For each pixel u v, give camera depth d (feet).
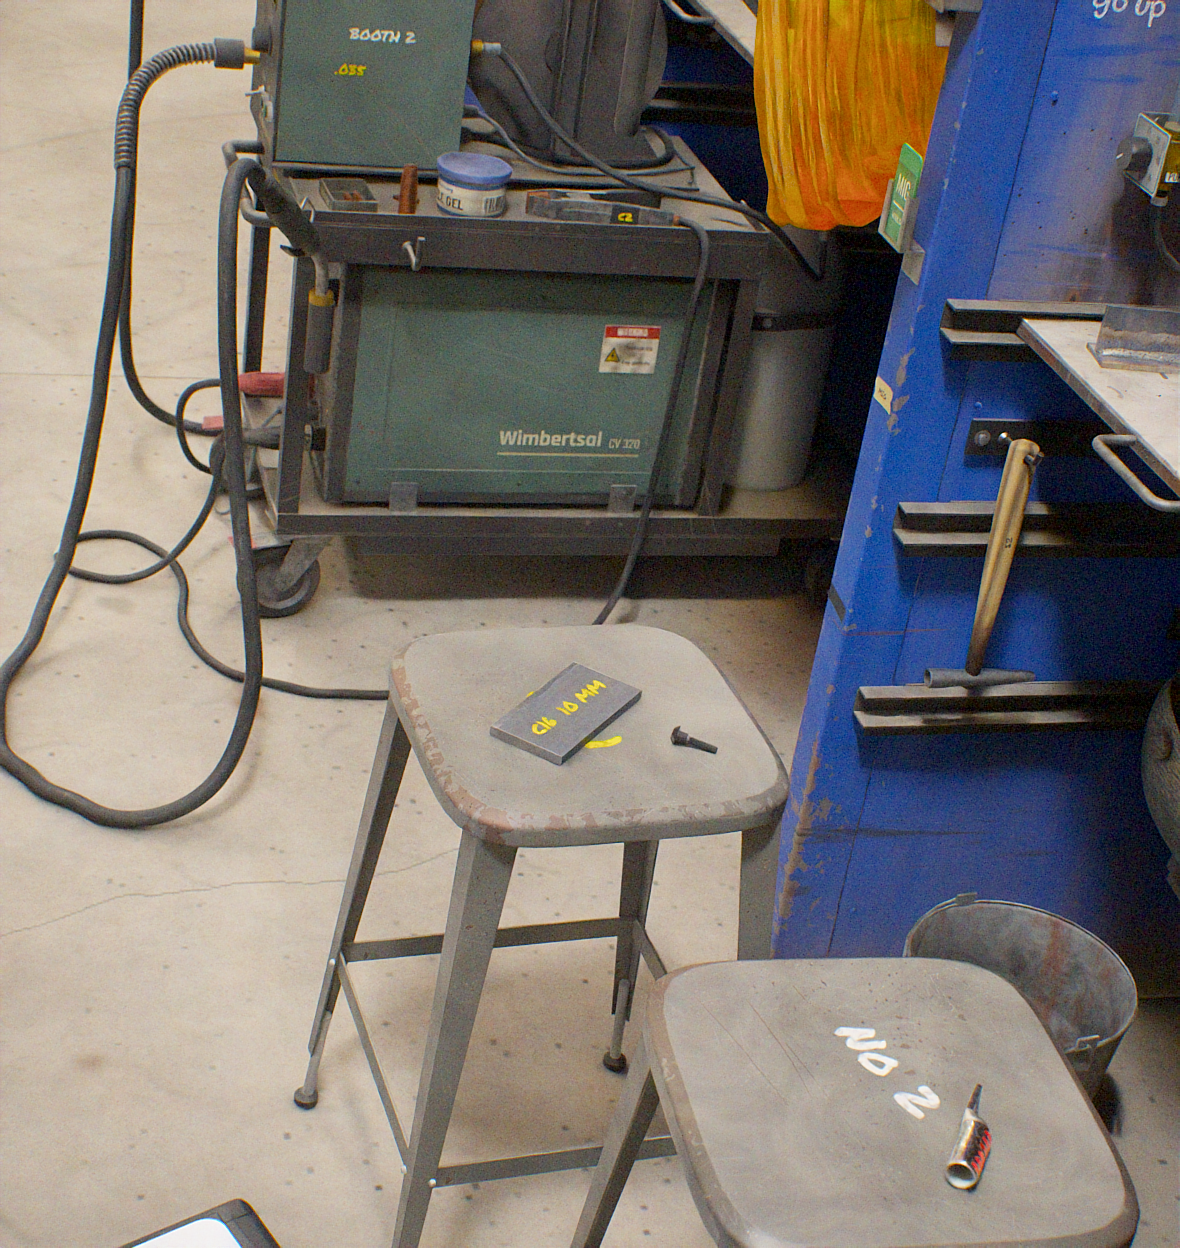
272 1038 8.229
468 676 6.816
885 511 7.702
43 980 8.321
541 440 10.872
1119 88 7.102
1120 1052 8.889
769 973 5.750
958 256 7.253
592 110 10.692
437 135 10.282
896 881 8.636
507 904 9.140
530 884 9.281
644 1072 5.747
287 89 9.990
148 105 17.254
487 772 6.367
